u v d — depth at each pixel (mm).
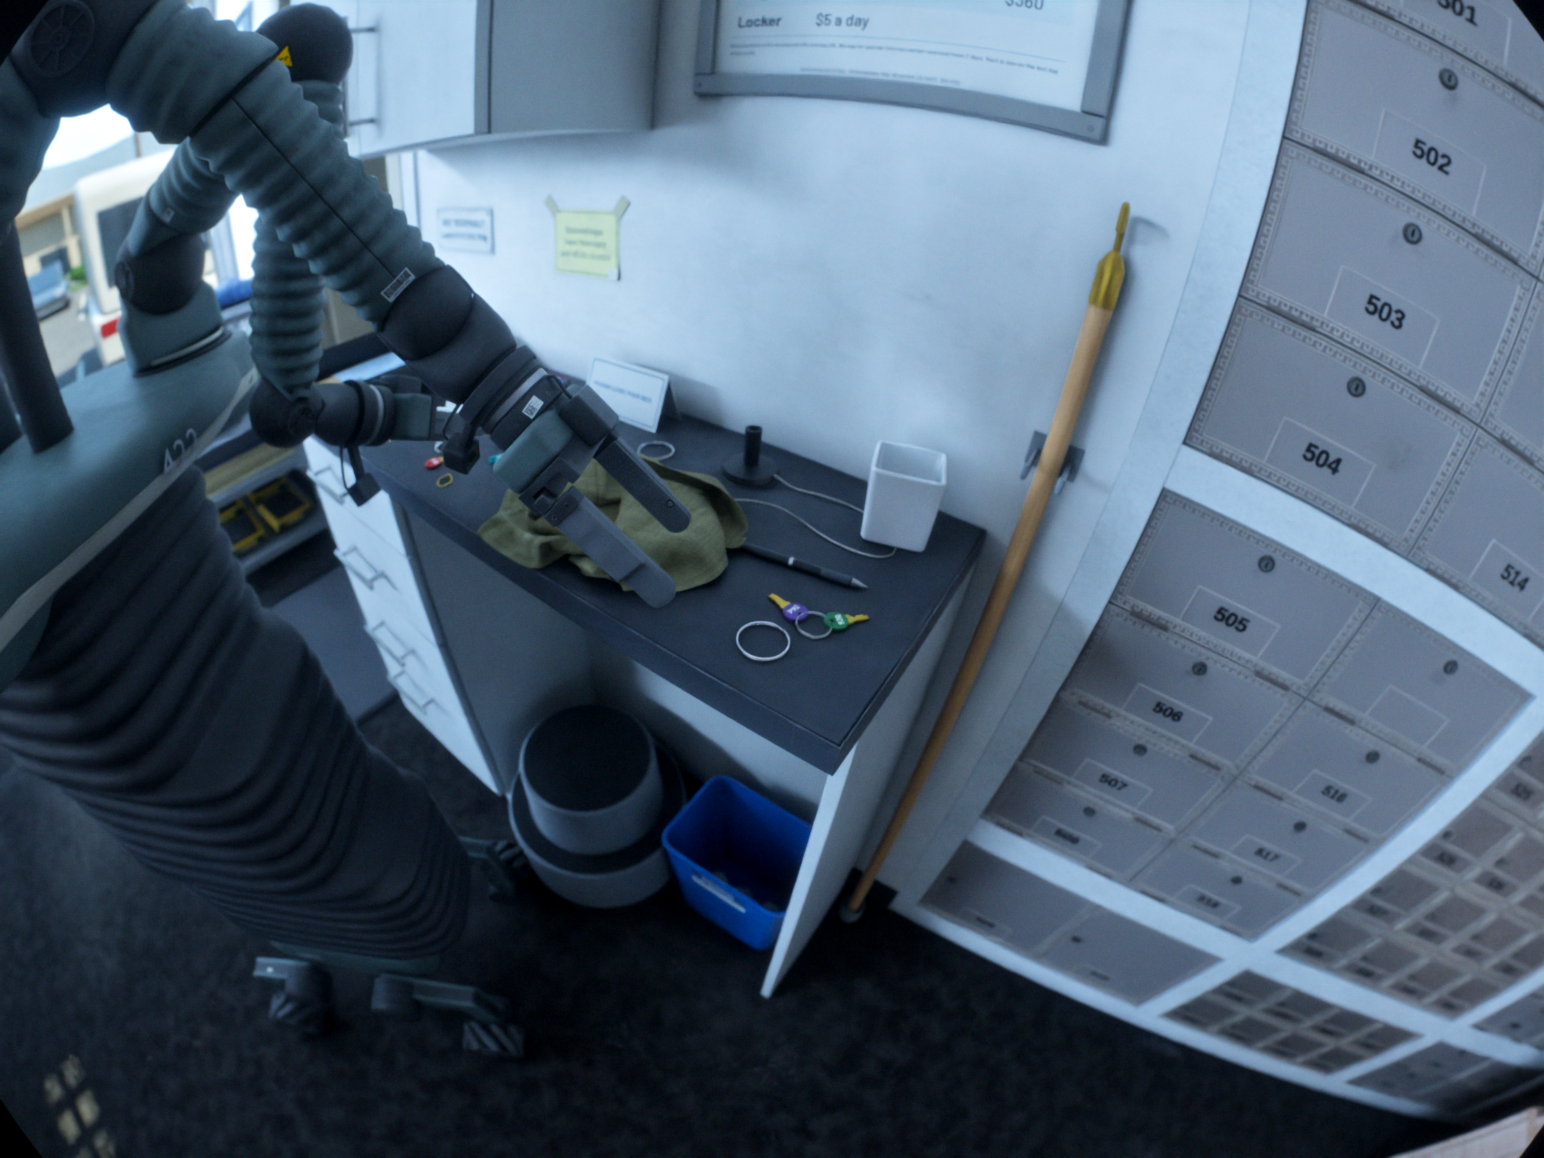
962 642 823
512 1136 811
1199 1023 954
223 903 636
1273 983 789
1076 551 666
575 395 401
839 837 741
